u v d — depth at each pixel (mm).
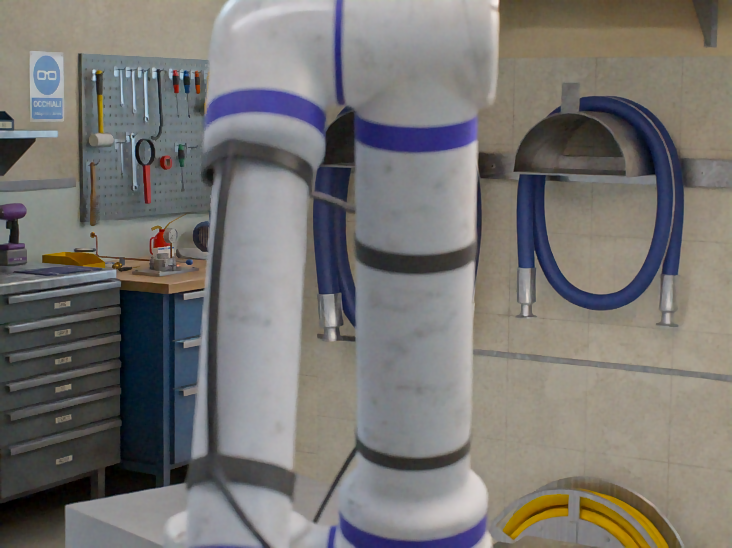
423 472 1536
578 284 3492
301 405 3909
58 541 5535
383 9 1389
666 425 3414
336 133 3542
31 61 6094
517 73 3522
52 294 5532
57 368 5621
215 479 1242
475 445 3663
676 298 3313
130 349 6005
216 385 1270
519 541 2649
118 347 5916
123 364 6030
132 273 6096
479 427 3653
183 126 6952
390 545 1546
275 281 1325
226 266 1330
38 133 5842
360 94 1418
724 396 3341
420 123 1411
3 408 5391
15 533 5632
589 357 3495
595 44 3420
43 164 6197
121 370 6038
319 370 3870
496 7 1392
